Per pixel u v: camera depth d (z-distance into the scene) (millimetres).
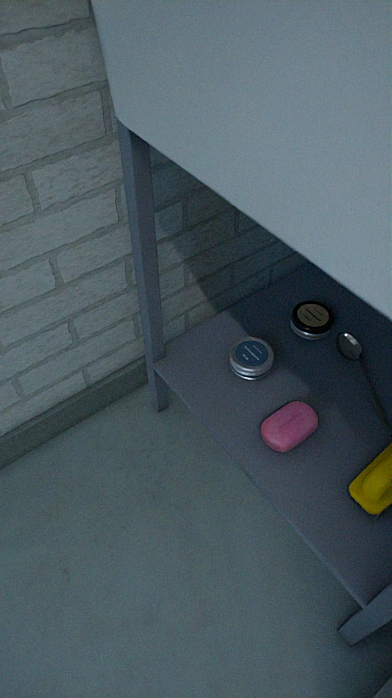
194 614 710
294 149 310
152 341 769
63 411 862
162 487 834
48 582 739
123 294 788
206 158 397
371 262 305
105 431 904
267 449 709
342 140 275
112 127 589
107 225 679
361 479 641
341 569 604
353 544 623
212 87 345
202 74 346
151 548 770
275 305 895
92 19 499
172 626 701
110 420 919
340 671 666
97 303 764
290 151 314
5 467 859
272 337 846
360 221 295
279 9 265
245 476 847
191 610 714
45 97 519
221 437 721
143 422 916
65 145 567
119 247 718
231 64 317
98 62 530
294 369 801
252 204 377
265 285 1045
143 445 886
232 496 824
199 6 314
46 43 487
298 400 763
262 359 782
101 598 724
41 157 558
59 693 651
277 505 657
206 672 665
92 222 660
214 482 840
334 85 261
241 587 733
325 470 687
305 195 323
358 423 736
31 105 515
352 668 668
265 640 689
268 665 670
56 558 761
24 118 519
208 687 655
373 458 699
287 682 658
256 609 714
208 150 389
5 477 847
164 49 368
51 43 490
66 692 652
